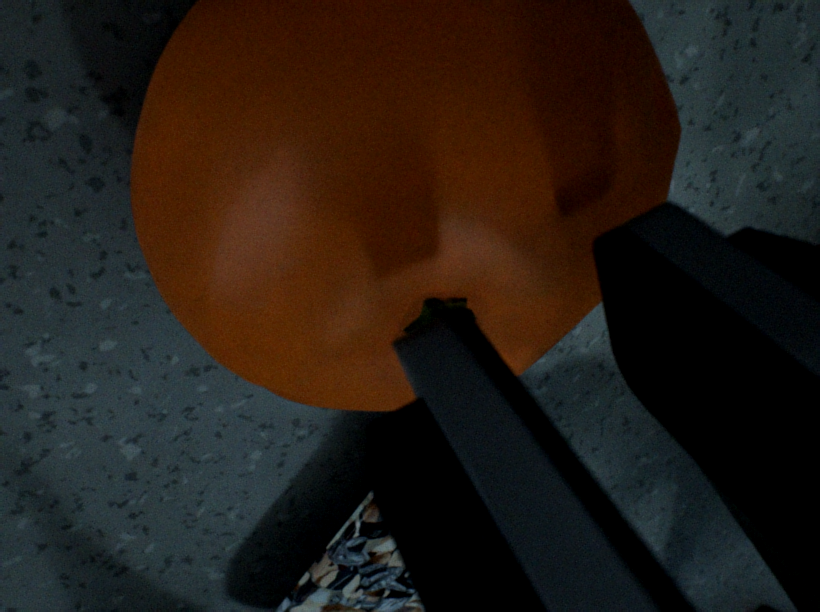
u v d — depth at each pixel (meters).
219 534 0.163
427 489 0.056
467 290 0.085
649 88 0.085
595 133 0.078
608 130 0.079
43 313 0.119
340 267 0.078
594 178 0.080
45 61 0.099
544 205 0.079
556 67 0.074
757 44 0.145
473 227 0.078
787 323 0.052
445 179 0.075
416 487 0.057
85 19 0.098
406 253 0.079
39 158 0.105
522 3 0.073
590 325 0.172
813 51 0.152
